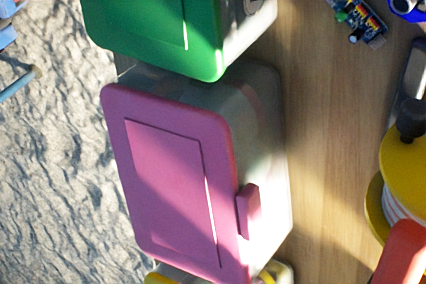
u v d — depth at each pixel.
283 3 0.650
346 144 0.699
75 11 2.008
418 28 0.592
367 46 0.627
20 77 2.211
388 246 0.462
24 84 2.213
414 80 0.605
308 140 0.723
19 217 2.829
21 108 2.409
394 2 0.573
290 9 0.649
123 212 2.418
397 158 0.544
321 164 0.731
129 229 2.454
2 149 2.619
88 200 2.493
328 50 0.651
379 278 0.480
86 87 2.163
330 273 0.813
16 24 2.177
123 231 2.481
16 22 2.173
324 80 0.672
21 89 2.350
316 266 0.819
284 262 0.845
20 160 2.592
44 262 2.922
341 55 0.647
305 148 0.731
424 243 0.449
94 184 2.420
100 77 2.104
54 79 2.226
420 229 0.454
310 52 0.663
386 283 0.478
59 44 2.122
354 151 0.699
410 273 0.463
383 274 0.476
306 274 0.836
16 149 2.566
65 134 2.353
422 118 0.531
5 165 2.669
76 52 2.101
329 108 0.687
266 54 0.692
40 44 2.170
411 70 0.602
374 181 0.592
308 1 0.634
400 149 0.550
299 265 0.834
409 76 0.606
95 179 2.401
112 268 2.656
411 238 0.451
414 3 0.570
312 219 0.781
